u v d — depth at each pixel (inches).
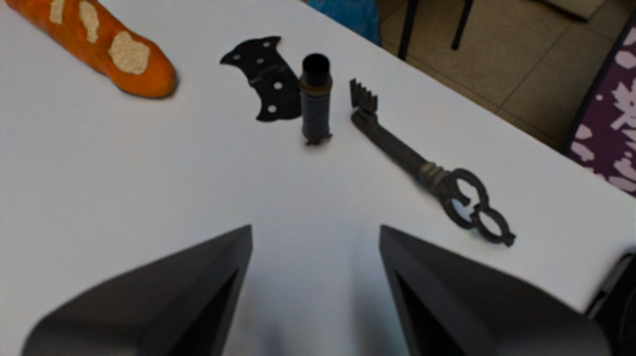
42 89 11.23
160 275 3.68
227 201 9.44
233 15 12.47
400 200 9.34
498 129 10.22
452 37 53.51
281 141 10.20
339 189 9.52
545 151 9.88
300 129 10.36
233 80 11.21
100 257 8.86
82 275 8.67
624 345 7.16
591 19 53.79
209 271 4.00
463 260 4.09
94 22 11.10
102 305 3.06
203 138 10.30
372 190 9.48
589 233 8.85
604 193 9.30
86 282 8.60
